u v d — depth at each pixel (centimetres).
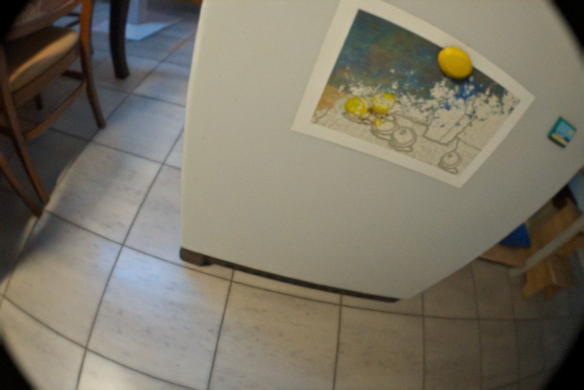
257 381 65.2
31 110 90.8
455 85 30.5
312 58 31.6
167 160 100.3
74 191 79.7
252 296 80.7
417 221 51.9
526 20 20.7
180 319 69.7
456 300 100.7
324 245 61.8
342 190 48.1
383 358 78.5
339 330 81.3
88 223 75.7
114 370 53.8
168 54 144.0
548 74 24.7
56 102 98.6
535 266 111.9
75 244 70.0
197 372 62.0
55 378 43.9
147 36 151.1
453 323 93.3
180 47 152.1
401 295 79.9
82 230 73.5
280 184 48.9
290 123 39.3
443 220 50.8
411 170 42.6
